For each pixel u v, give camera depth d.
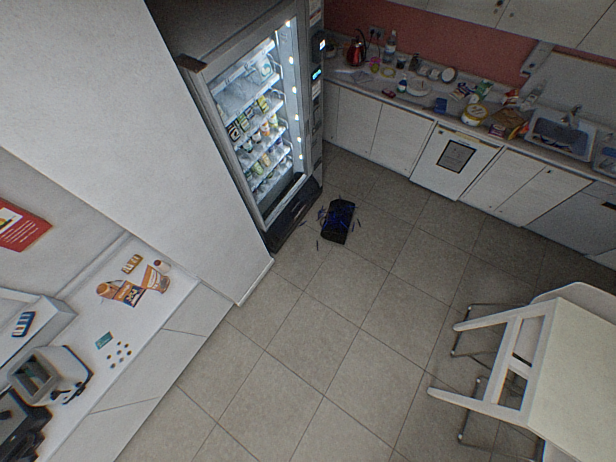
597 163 1.896
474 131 2.091
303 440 1.904
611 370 1.109
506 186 2.328
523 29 1.694
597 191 1.940
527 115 2.159
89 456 1.523
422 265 2.494
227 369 2.130
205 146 1.105
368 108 2.505
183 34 1.055
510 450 1.847
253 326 2.279
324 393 2.035
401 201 2.835
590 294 1.420
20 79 0.566
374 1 2.314
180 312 1.611
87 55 0.641
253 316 2.318
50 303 1.398
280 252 2.595
